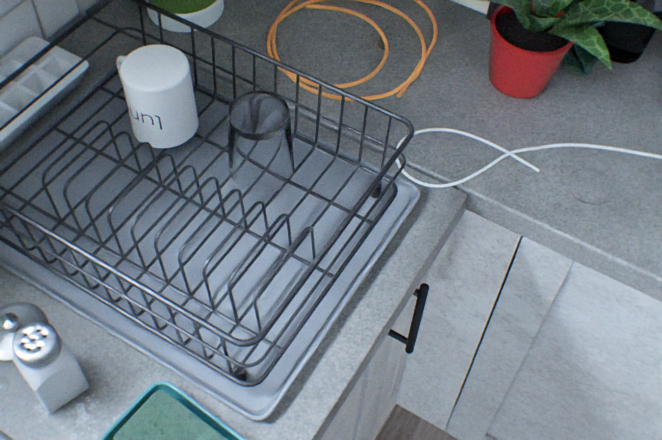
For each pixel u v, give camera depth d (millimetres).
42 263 838
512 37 1007
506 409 1377
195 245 887
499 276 1107
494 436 1473
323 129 1006
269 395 780
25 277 843
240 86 1056
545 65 987
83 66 1018
